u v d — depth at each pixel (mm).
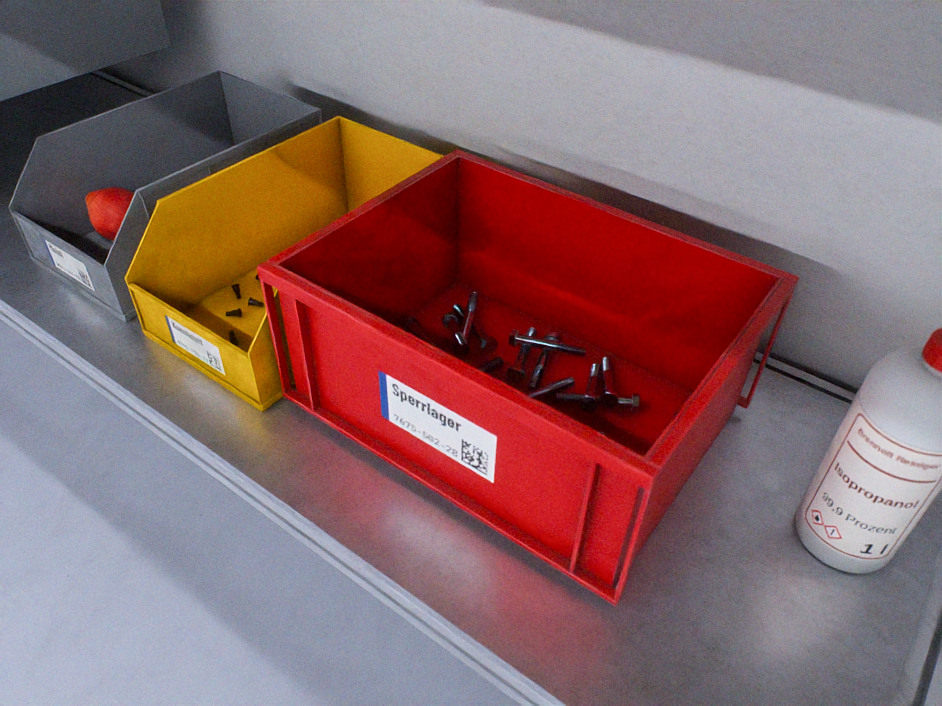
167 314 814
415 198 815
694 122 830
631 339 838
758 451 769
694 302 761
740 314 735
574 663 598
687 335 788
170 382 822
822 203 792
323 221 1045
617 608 634
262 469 736
